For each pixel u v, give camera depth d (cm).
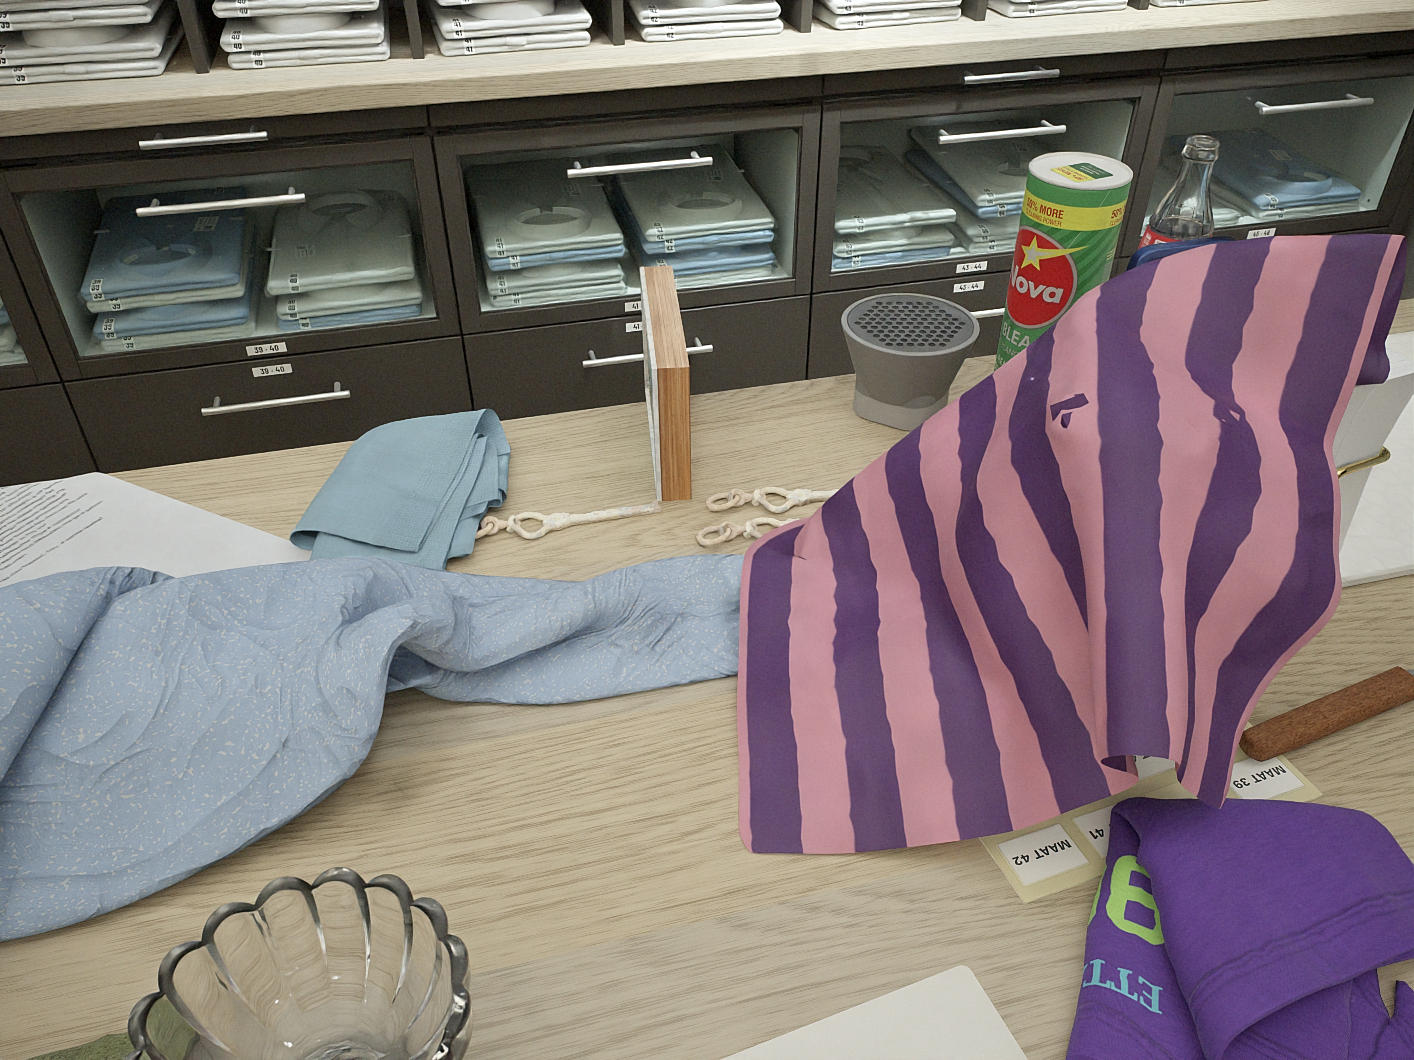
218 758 50.5
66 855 48.8
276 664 52.7
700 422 81.8
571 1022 45.1
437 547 68.3
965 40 177.6
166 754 50.2
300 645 53.3
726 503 72.3
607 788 54.6
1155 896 47.3
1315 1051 42.4
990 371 87.8
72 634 50.0
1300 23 190.6
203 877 50.6
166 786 50.2
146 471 76.7
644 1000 45.8
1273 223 216.9
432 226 174.8
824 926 48.5
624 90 170.2
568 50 172.9
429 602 55.7
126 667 50.8
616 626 60.9
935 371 76.9
